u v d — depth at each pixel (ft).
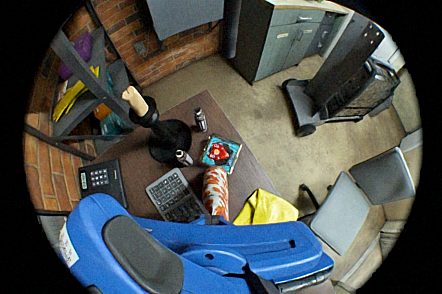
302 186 3.860
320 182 4.034
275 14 2.336
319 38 4.361
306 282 0.220
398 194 1.457
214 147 1.601
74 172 1.574
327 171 4.127
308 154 4.277
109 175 1.558
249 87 4.887
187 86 4.870
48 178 0.960
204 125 1.690
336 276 2.957
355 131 4.549
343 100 3.417
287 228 0.445
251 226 0.479
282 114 4.630
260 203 1.527
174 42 3.969
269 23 2.571
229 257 0.288
